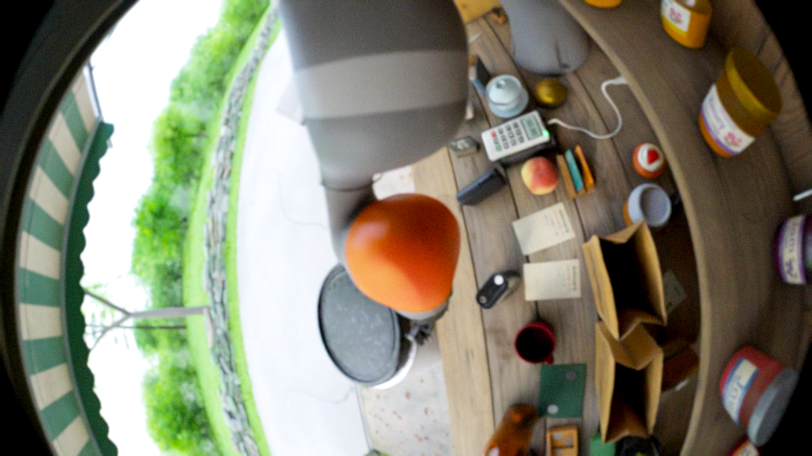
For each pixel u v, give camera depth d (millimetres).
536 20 368
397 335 615
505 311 550
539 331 490
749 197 72
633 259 326
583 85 454
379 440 1810
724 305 90
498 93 518
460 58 128
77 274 386
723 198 99
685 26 76
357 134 139
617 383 341
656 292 225
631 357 237
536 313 504
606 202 426
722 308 91
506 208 574
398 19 99
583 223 458
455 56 124
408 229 211
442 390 1515
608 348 281
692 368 183
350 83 119
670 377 216
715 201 106
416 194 245
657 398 170
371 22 99
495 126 555
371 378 675
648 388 211
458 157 667
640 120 365
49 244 235
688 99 116
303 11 101
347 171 177
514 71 569
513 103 517
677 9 68
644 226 230
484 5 591
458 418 579
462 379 593
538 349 483
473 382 572
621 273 393
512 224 562
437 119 141
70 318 308
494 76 607
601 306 342
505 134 525
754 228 68
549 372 457
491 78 613
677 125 131
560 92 459
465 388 583
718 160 100
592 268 377
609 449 287
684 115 123
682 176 133
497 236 583
